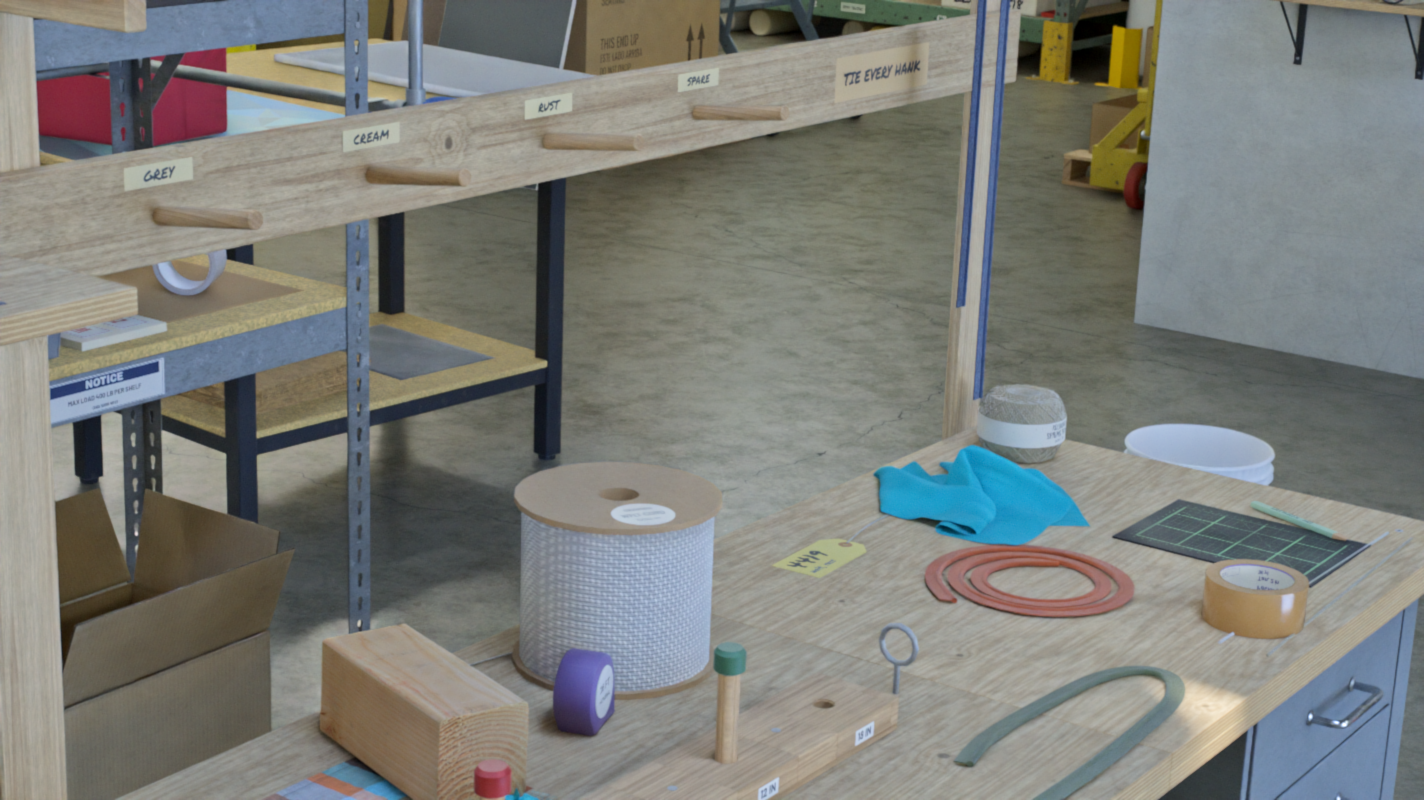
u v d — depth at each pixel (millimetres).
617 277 7676
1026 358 6903
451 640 4697
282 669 4529
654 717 2194
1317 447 6163
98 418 5494
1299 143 6921
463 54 5977
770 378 6598
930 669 2328
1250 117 6993
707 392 6442
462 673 2049
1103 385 6656
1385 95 6741
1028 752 2151
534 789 2039
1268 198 7013
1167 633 2443
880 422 6233
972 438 3070
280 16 3220
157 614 3315
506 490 5591
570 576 2212
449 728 1958
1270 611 2429
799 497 5621
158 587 3704
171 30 3070
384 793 2021
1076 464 2980
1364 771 2757
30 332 1494
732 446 5985
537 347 5751
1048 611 2477
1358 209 6858
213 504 5419
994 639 2409
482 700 1996
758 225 8515
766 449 5971
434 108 2125
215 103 4836
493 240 8125
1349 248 6898
